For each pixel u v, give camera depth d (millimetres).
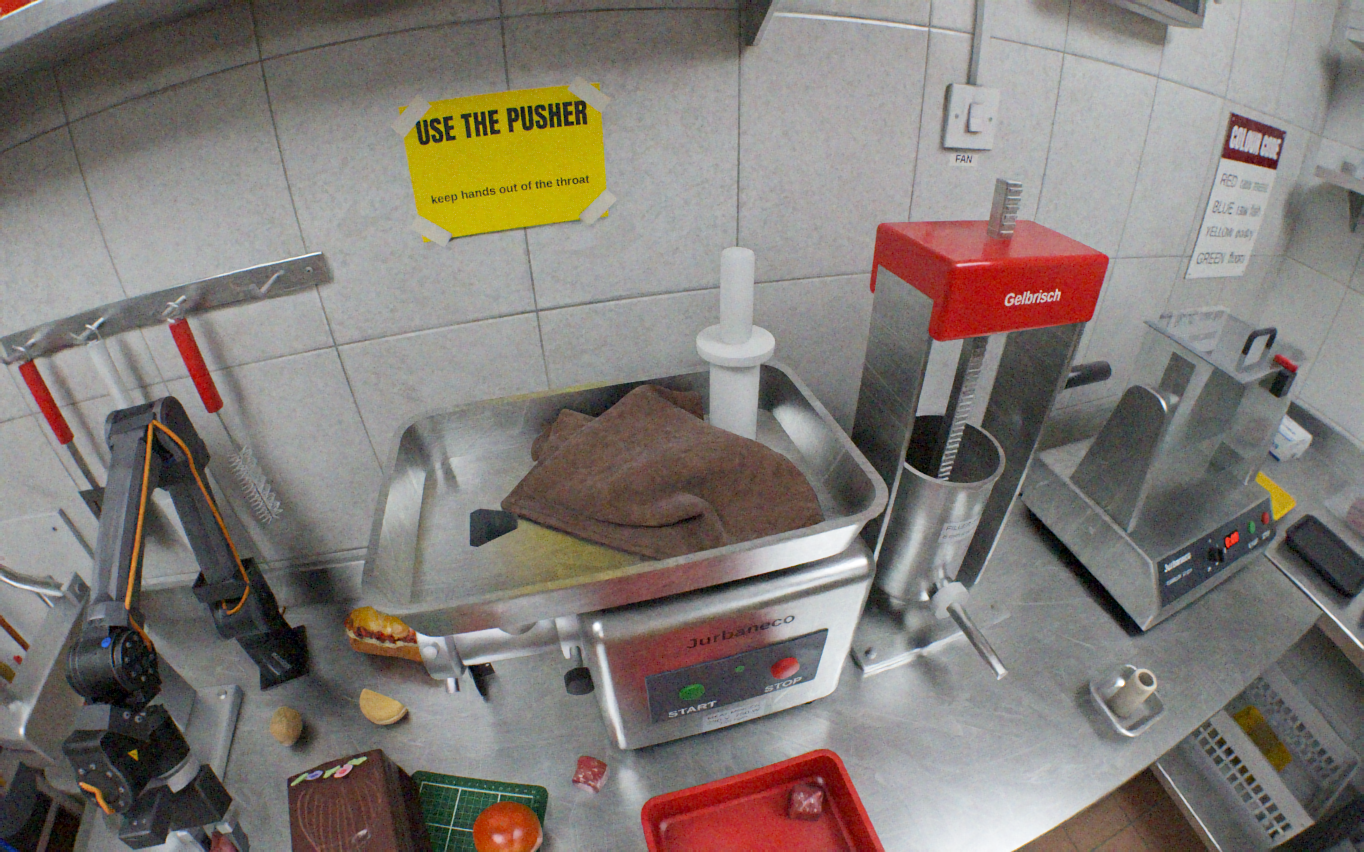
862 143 656
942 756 603
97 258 465
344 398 657
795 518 504
